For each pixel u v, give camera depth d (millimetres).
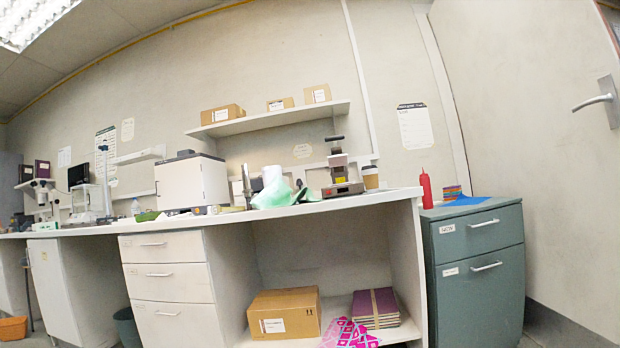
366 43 1529
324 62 1549
